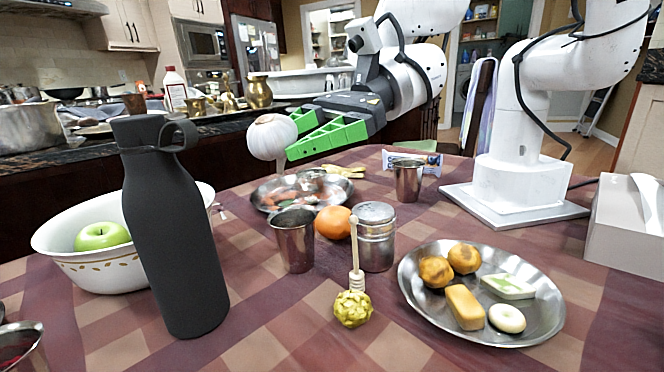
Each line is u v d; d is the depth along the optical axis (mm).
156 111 1039
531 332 294
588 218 492
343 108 334
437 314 324
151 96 2841
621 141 1590
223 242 502
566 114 3915
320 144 288
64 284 427
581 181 610
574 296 337
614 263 373
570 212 490
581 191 583
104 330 340
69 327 349
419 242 462
